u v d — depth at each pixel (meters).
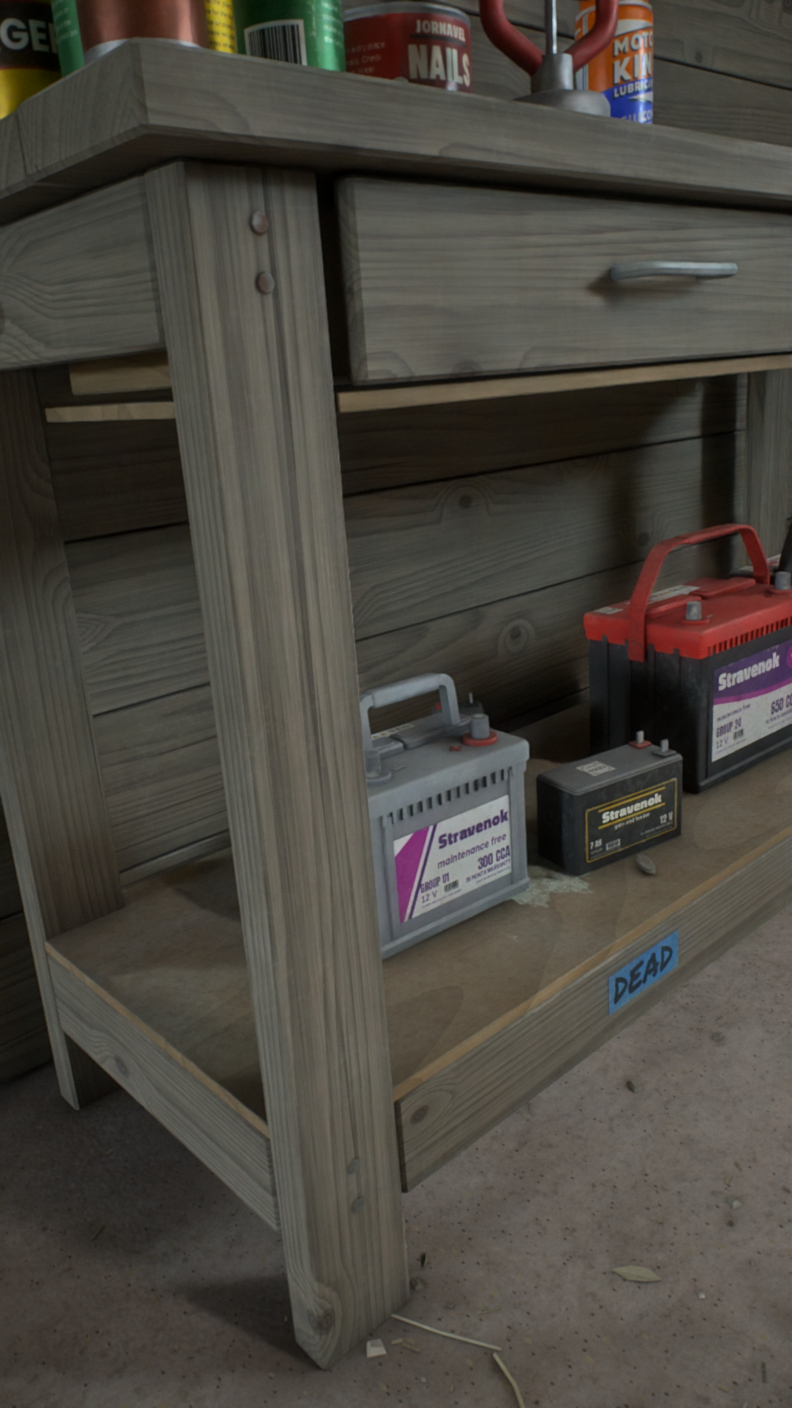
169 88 0.466
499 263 0.661
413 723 1.042
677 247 0.783
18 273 0.675
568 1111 1.007
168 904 1.049
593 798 1.027
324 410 0.603
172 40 0.519
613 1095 1.024
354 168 0.580
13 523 0.903
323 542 0.619
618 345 0.757
